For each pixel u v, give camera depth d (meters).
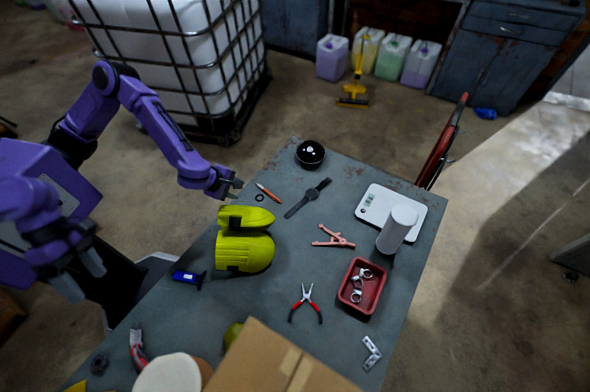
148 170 2.277
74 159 0.806
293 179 1.070
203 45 1.755
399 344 1.465
